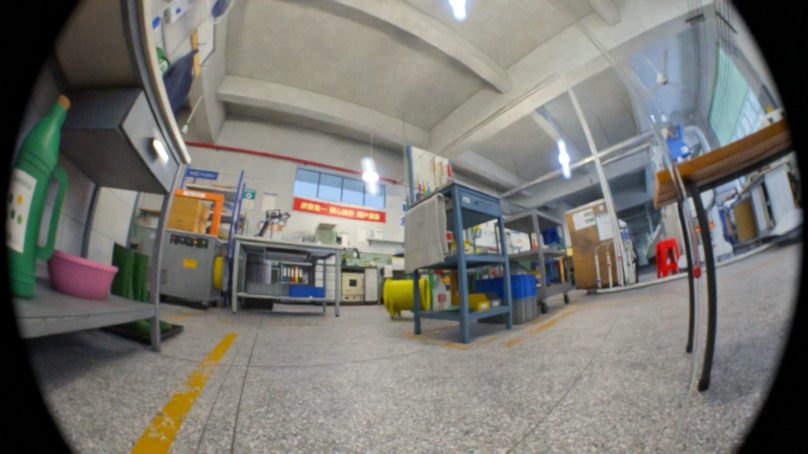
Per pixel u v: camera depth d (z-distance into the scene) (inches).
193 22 22.67
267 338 39.68
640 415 6.00
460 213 46.12
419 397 18.46
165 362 14.13
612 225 75.23
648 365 11.11
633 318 27.80
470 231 145.49
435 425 13.16
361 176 226.62
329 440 10.75
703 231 6.30
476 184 330.30
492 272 274.09
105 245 16.38
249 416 11.33
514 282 55.13
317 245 92.47
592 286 87.31
